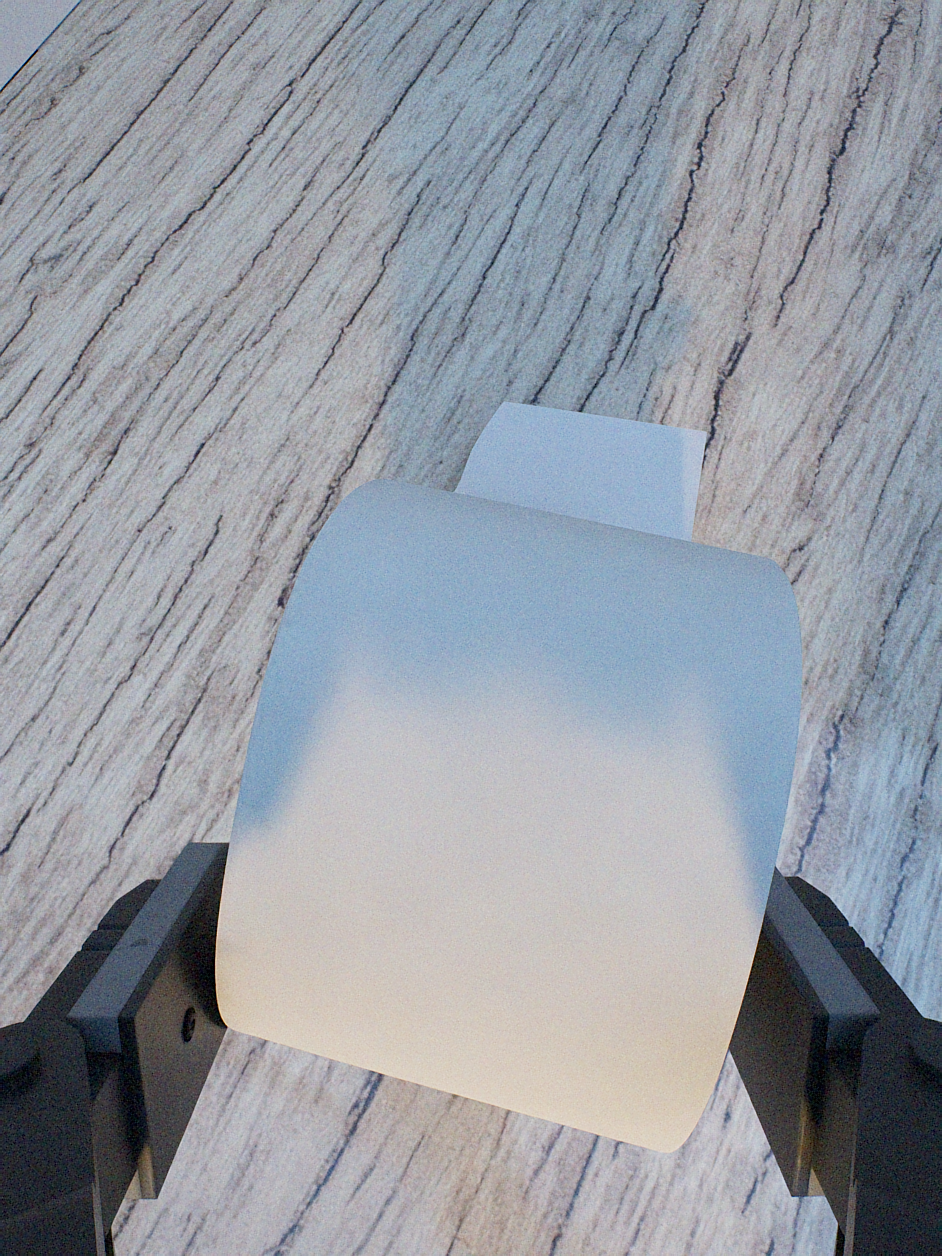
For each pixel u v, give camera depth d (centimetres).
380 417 21.9
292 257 23.2
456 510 10.3
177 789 18.9
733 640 8.7
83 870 18.3
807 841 19.0
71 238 23.2
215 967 9.1
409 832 8.4
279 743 8.6
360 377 22.2
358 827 8.5
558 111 25.1
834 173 24.8
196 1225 16.4
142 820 18.7
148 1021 7.8
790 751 8.1
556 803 8.2
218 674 19.7
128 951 8.4
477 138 24.7
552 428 20.2
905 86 25.9
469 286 23.2
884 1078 6.5
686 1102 8.5
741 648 8.6
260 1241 16.4
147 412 21.7
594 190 24.3
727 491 21.6
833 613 20.7
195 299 22.7
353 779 8.5
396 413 21.9
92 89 24.8
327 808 8.5
